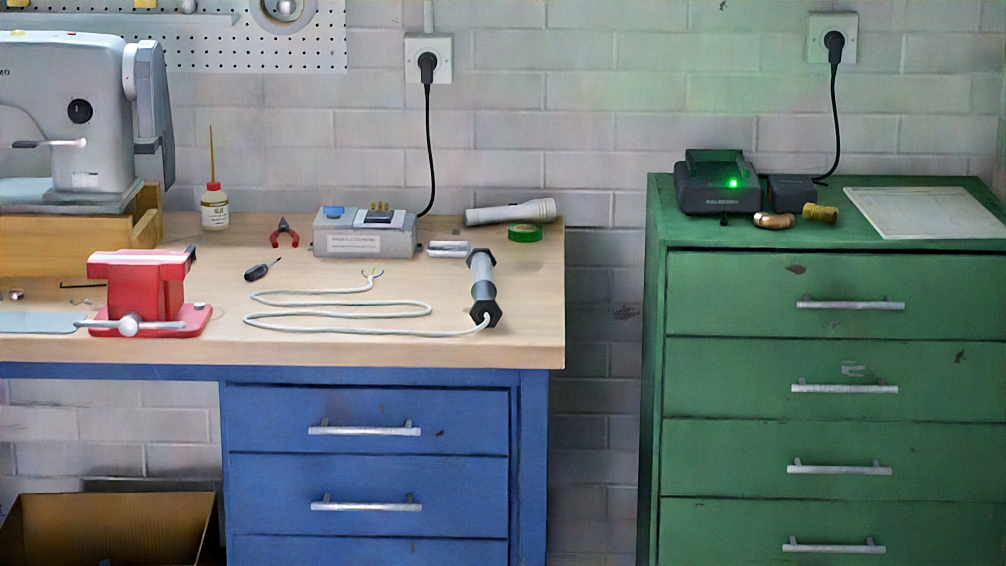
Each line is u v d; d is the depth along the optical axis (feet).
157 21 10.190
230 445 8.937
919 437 9.522
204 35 10.533
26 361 8.722
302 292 9.317
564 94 10.663
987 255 9.243
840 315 9.321
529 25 10.540
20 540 10.614
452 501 8.999
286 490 9.005
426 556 9.099
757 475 9.617
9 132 10.832
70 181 9.651
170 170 9.909
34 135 10.833
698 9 10.483
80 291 9.354
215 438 11.424
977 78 10.564
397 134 10.768
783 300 9.304
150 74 9.436
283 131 10.782
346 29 10.577
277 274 9.648
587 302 11.068
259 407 8.868
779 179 9.911
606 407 11.283
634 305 11.066
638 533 11.099
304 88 10.696
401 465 8.945
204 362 8.692
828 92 10.615
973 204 9.898
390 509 8.865
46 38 9.455
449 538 9.075
